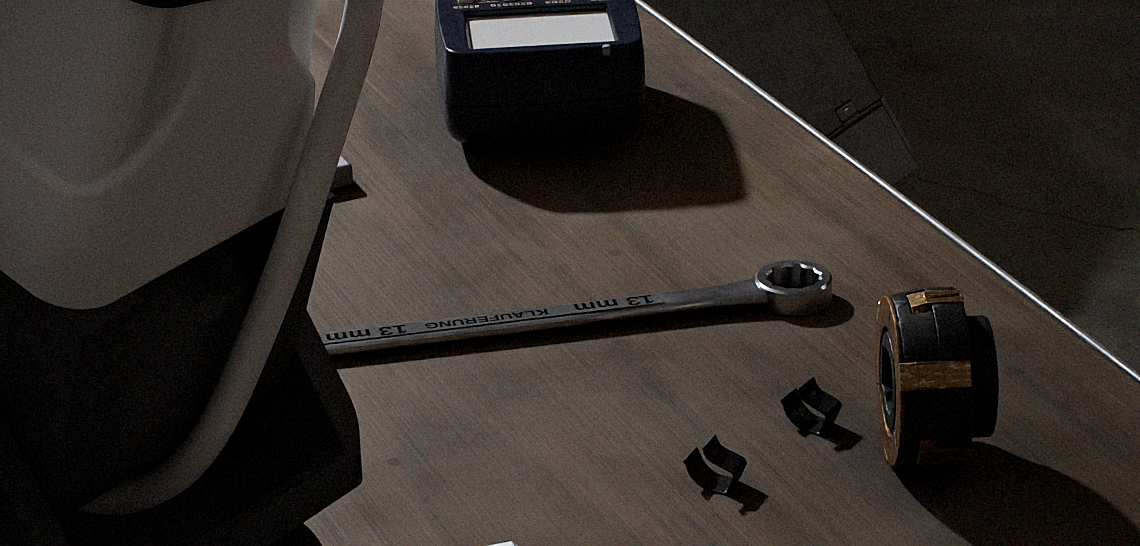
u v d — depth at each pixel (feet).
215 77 1.573
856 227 2.830
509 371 2.581
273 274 1.692
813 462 2.422
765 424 2.482
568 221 2.859
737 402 2.519
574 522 2.345
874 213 2.858
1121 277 9.459
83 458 1.663
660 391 2.540
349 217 2.880
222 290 1.737
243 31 1.570
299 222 1.677
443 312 2.688
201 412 1.756
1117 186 10.103
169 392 1.712
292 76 1.642
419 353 2.616
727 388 2.542
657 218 2.860
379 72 3.221
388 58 3.258
